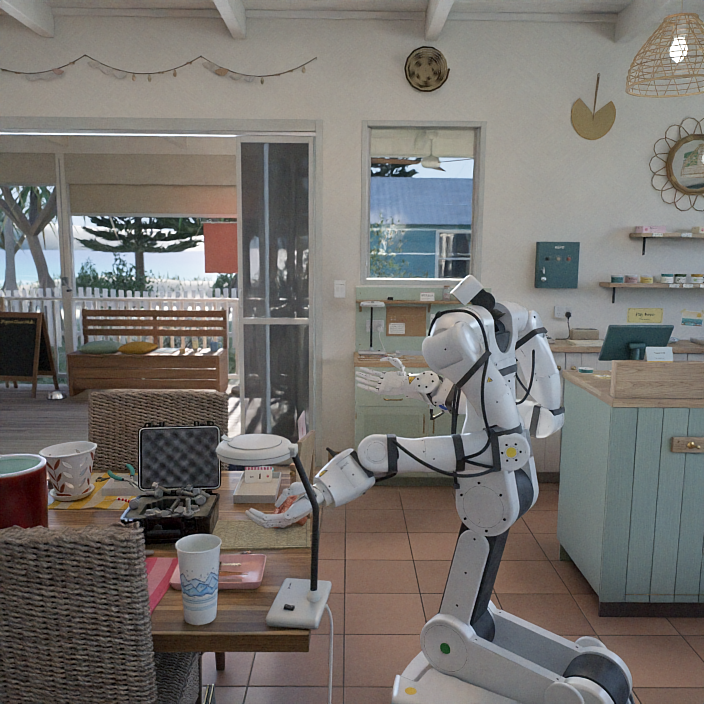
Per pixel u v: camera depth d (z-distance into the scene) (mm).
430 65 4416
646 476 2764
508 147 4513
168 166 7154
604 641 2693
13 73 4421
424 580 3176
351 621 2822
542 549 3520
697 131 4508
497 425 1640
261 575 1546
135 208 7252
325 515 3938
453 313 1609
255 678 2444
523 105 4475
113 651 1269
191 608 1375
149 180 7173
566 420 3294
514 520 1732
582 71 4448
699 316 4683
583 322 4683
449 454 1560
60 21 4378
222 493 2120
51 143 6877
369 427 4322
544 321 4680
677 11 4322
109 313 7285
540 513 3995
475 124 4486
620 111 4486
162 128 4474
